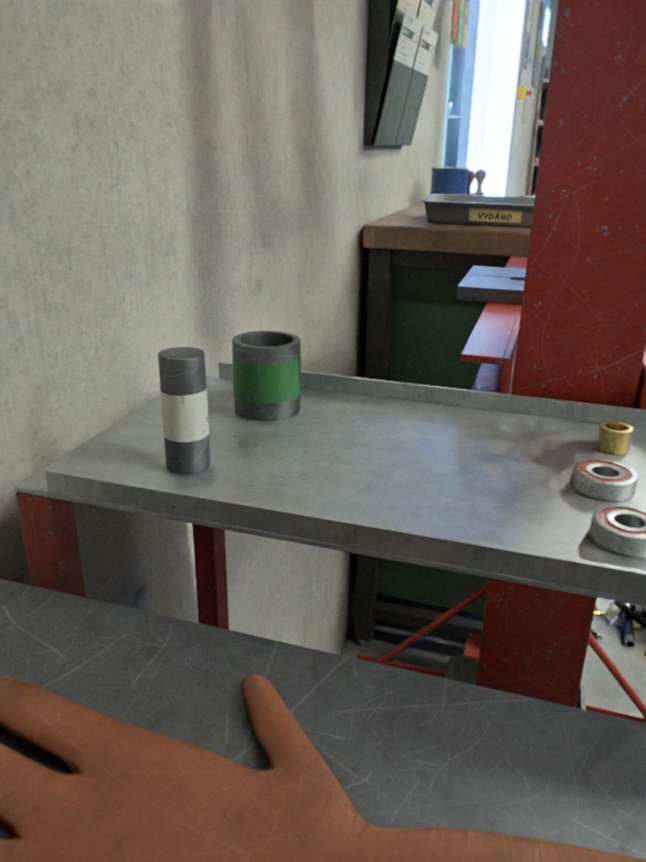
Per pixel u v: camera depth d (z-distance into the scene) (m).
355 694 0.344
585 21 0.503
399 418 0.575
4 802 0.275
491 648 0.715
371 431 0.549
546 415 0.584
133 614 0.398
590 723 0.329
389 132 1.304
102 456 0.498
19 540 0.511
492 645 0.713
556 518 0.426
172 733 0.319
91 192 0.538
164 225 0.644
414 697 0.342
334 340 1.222
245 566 0.953
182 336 0.703
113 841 0.263
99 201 0.549
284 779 0.285
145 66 0.584
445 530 0.411
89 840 0.263
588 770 0.304
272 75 0.830
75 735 0.302
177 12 0.619
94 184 0.540
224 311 0.788
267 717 0.313
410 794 0.291
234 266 0.798
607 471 0.469
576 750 0.314
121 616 0.396
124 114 0.565
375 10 1.157
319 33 0.960
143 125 0.592
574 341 0.584
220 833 0.266
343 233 1.190
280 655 0.369
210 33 0.679
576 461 0.503
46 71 0.476
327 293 1.148
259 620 1.036
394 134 1.346
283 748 0.299
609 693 1.493
